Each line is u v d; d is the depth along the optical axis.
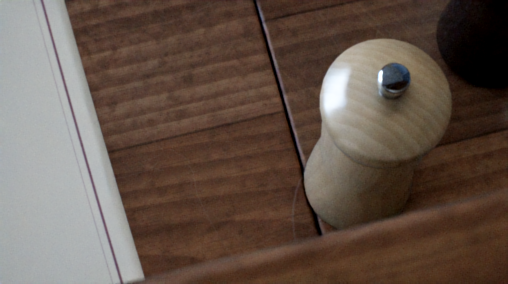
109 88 0.663
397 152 0.520
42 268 0.631
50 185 0.645
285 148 0.655
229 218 0.643
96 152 0.651
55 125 0.655
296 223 0.643
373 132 0.516
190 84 0.665
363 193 0.587
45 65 0.666
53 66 0.665
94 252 0.635
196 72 0.667
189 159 0.652
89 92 0.661
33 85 0.662
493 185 0.652
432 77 0.525
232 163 0.652
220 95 0.663
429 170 0.653
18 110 0.657
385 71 0.506
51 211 0.641
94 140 0.653
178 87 0.664
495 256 0.188
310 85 0.666
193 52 0.670
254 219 0.643
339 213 0.619
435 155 0.656
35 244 0.635
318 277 0.186
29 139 0.652
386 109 0.515
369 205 0.602
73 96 0.660
